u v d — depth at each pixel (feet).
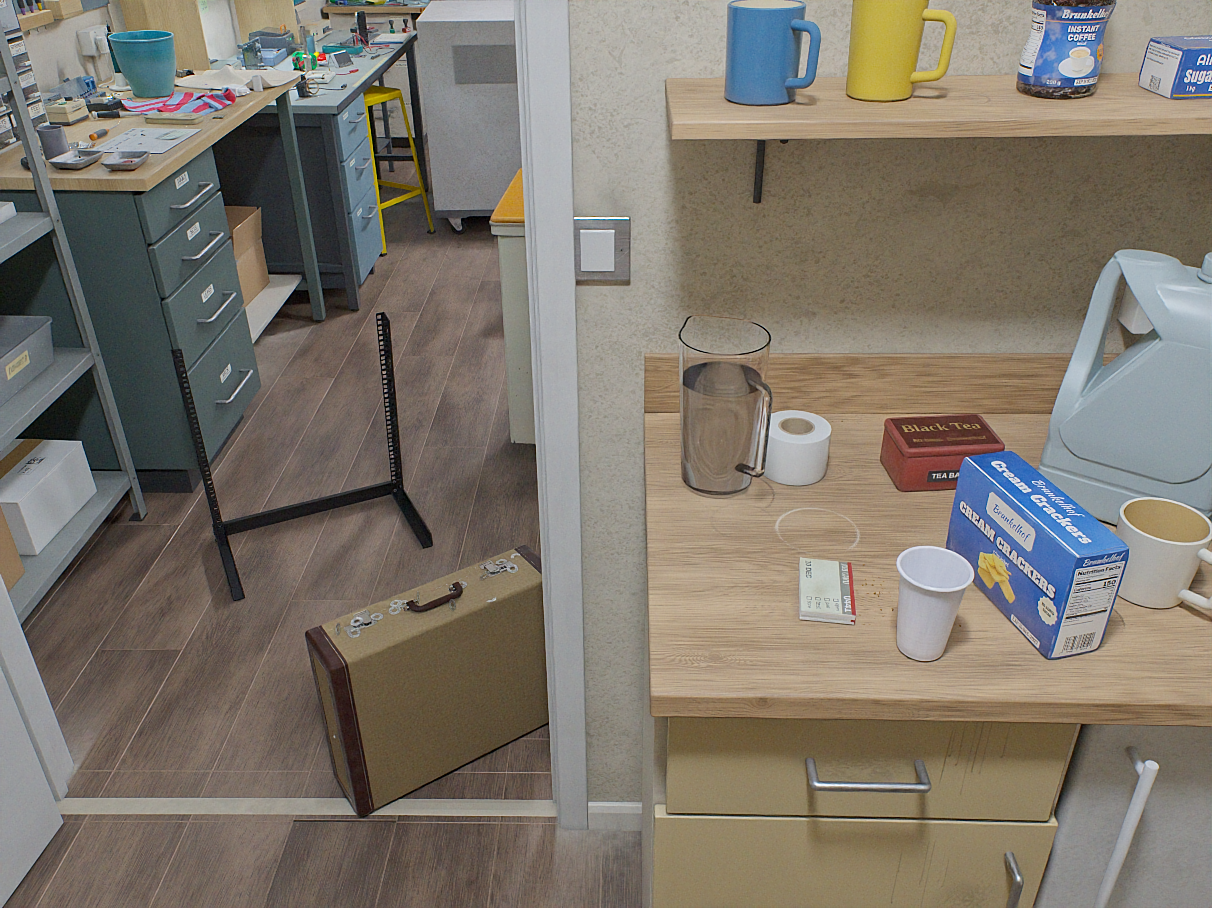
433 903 5.825
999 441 4.102
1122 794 3.568
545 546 5.215
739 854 3.687
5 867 5.823
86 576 8.450
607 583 5.322
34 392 7.696
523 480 9.660
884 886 3.757
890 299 4.481
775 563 3.755
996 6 3.876
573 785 6.040
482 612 6.180
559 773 6.010
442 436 10.390
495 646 6.360
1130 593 3.531
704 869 3.734
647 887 4.410
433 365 11.811
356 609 8.050
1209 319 3.459
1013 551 3.381
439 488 9.551
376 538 8.870
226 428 9.698
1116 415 3.726
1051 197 4.239
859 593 3.603
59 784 6.450
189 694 7.268
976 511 3.556
